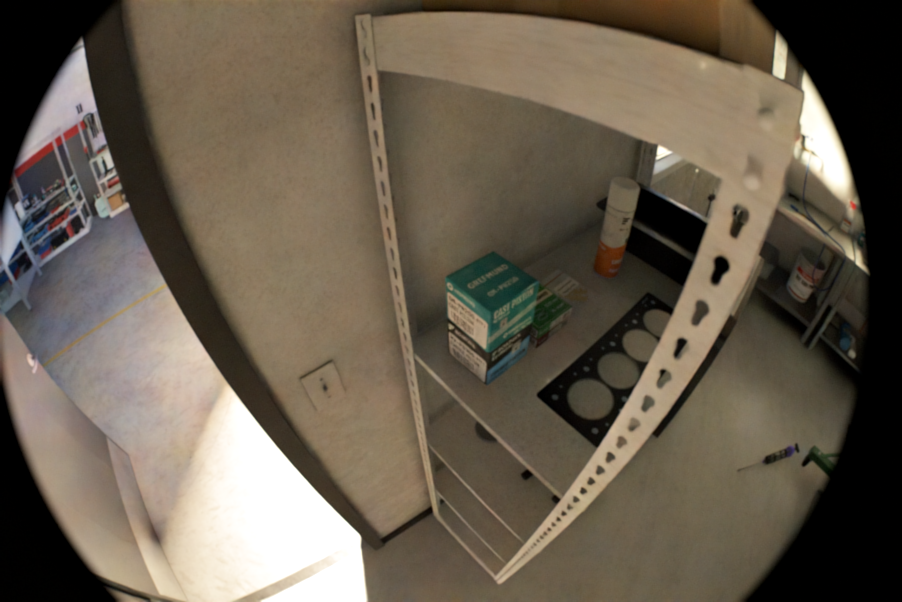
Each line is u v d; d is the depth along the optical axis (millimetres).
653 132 201
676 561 1251
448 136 601
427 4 351
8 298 2817
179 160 368
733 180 167
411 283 702
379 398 870
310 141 467
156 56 277
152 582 1015
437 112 561
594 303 818
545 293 775
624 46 182
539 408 643
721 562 1160
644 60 177
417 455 1167
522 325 647
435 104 551
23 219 3188
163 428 1950
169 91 313
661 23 185
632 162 1051
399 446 1059
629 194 714
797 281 2098
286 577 1369
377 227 616
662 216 981
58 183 3566
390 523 1405
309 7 354
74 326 2681
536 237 919
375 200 585
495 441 986
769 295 2259
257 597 1268
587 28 194
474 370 694
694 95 163
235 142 403
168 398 2122
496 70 278
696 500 1464
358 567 1432
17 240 2857
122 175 317
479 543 1419
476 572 1398
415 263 713
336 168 514
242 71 357
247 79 367
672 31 183
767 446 1559
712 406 1855
